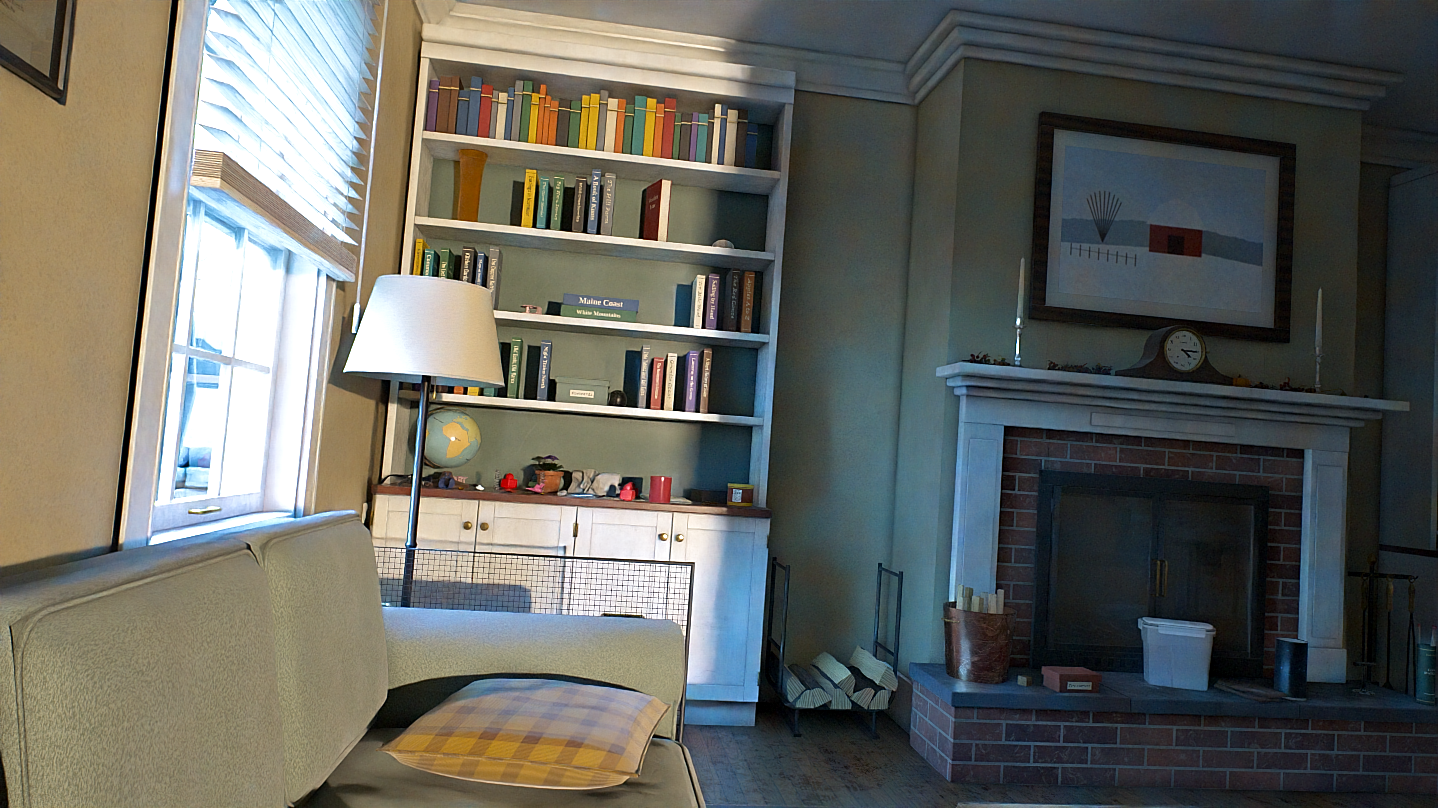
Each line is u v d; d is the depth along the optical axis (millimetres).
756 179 3757
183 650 939
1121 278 3629
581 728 1520
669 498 3462
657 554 3444
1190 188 3691
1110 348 3616
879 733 3538
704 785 2848
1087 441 3569
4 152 1227
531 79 3680
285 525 1424
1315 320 3749
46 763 733
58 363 1387
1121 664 3513
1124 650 3506
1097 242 3622
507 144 3575
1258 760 3185
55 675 747
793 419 3952
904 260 4059
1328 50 3613
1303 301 3746
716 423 3850
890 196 4065
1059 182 3613
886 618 3966
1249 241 3716
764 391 3699
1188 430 3577
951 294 3534
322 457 2776
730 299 3690
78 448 1459
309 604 1375
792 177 4006
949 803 2843
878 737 3457
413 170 3516
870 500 3982
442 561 3340
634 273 3873
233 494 2320
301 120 2155
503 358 3779
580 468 3801
